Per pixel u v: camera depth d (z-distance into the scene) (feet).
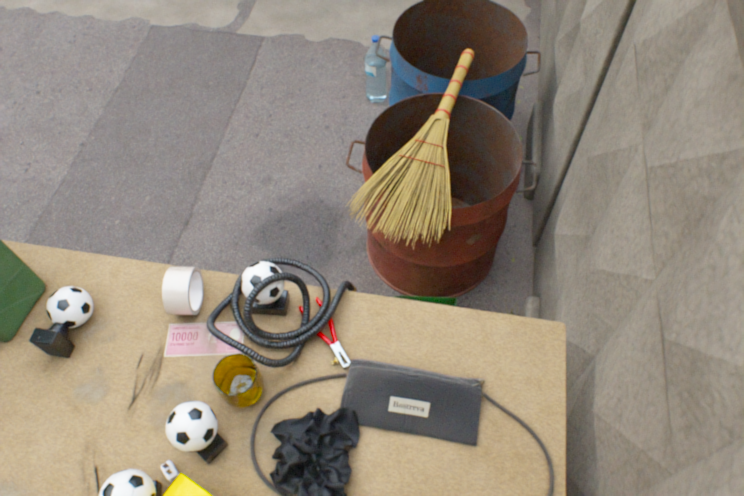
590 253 4.308
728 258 2.197
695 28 2.913
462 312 3.806
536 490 3.212
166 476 3.218
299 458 3.193
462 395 3.428
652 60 3.345
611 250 3.589
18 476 3.285
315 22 9.418
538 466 3.281
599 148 4.168
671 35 3.134
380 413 3.404
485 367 3.601
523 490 3.213
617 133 3.913
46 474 3.289
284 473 3.144
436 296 6.608
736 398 2.031
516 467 3.279
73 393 3.542
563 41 6.293
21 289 3.720
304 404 3.489
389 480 3.250
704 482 2.176
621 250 3.455
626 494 2.961
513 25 6.844
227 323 3.782
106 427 3.428
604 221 3.955
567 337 4.369
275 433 3.324
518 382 3.546
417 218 5.424
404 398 3.419
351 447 3.350
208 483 3.253
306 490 3.103
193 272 3.686
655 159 2.950
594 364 3.826
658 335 2.850
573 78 5.592
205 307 3.848
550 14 8.094
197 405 3.096
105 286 3.943
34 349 3.701
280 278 3.478
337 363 3.626
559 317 4.619
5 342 3.729
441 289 6.478
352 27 9.339
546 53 7.941
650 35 3.355
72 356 3.672
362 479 3.254
